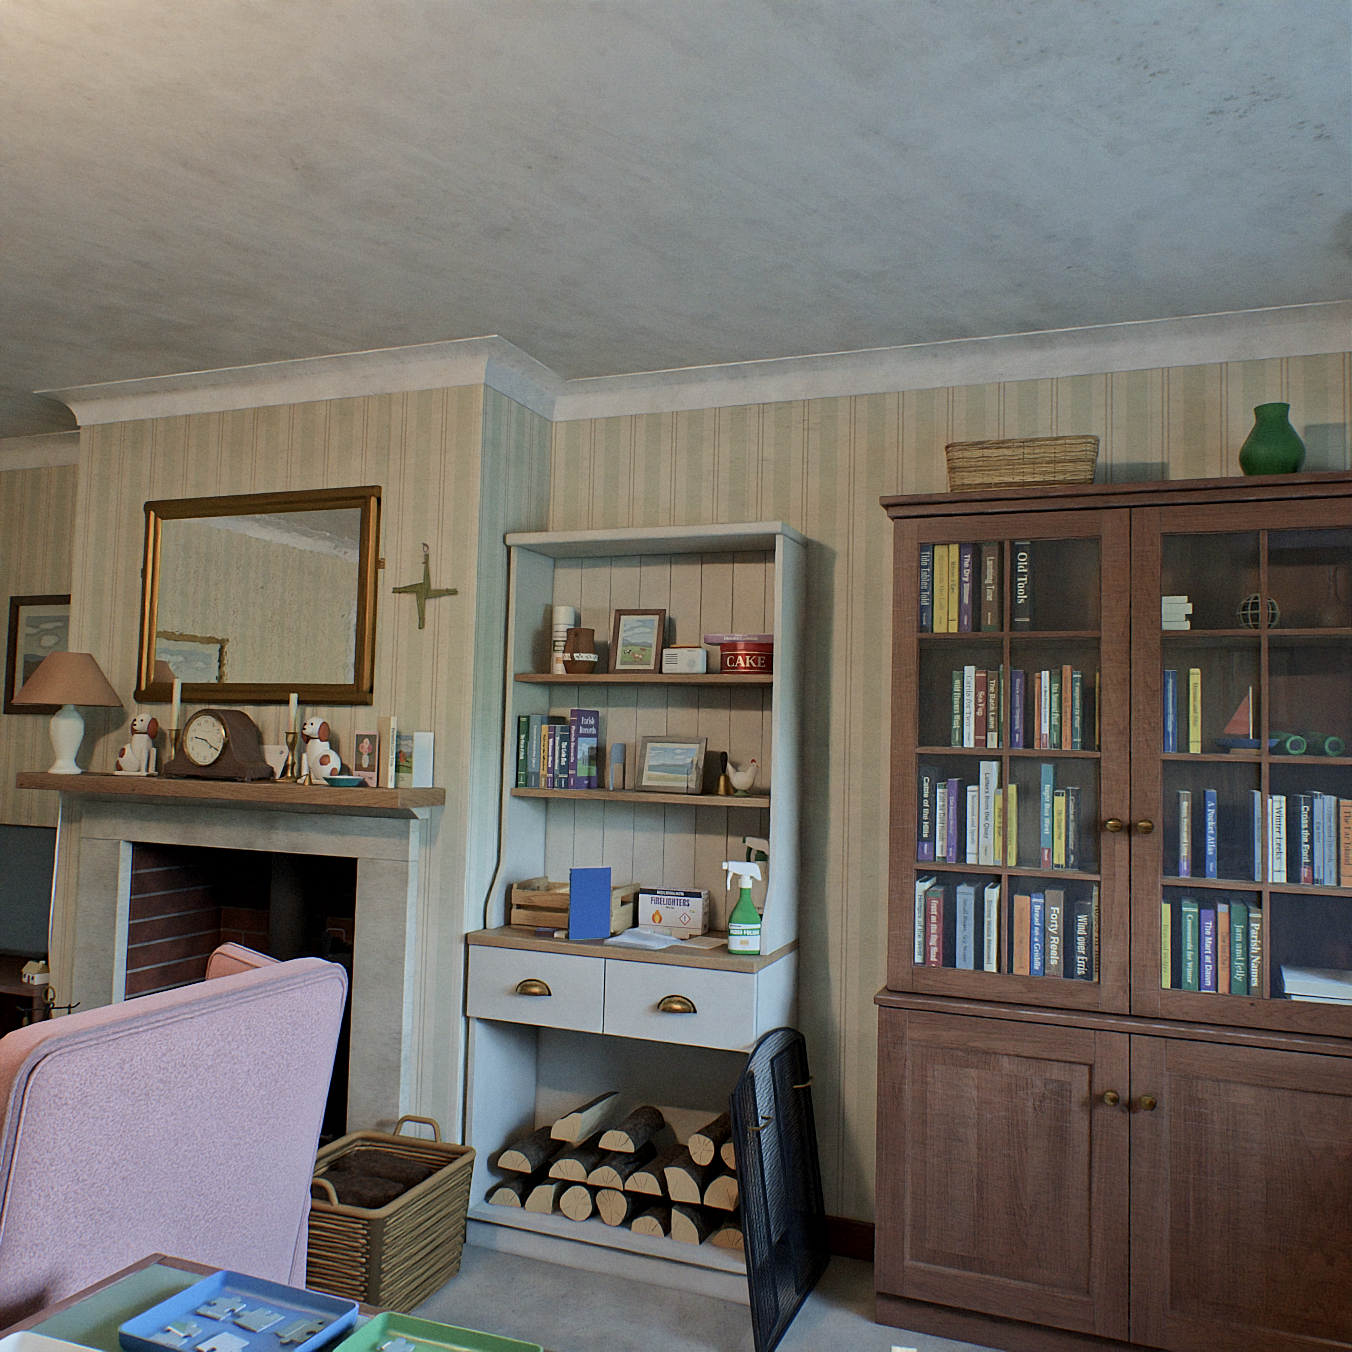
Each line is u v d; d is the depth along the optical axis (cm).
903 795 276.7
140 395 359.0
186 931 372.4
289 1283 185.5
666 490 338.1
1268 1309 237.0
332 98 193.1
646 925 317.5
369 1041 311.2
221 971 196.2
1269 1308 237.0
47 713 421.5
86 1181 140.9
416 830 313.3
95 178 223.4
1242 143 200.1
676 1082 321.0
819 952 312.4
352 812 316.1
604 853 334.4
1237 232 234.2
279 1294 125.6
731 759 321.9
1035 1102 256.2
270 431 343.2
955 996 269.3
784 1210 299.3
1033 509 269.0
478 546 314.3
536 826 337.0
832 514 319.1
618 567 338.7
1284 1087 238.7
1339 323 273.3
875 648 312.2
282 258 259.1
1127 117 192.8
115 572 362.5
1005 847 267.3
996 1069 259.9
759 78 184.2
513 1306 272.7
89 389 361.1
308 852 322.7
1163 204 223.0
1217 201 221.3
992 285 264.1
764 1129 269.5
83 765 362.2
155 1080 148.0
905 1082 266.8
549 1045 336.1
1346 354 274.9
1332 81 181.0
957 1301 259.5
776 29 171.4
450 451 319.3
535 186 222.2
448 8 168.4
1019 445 274.2
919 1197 264.4
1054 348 296.6
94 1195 142.3
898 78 183.2
